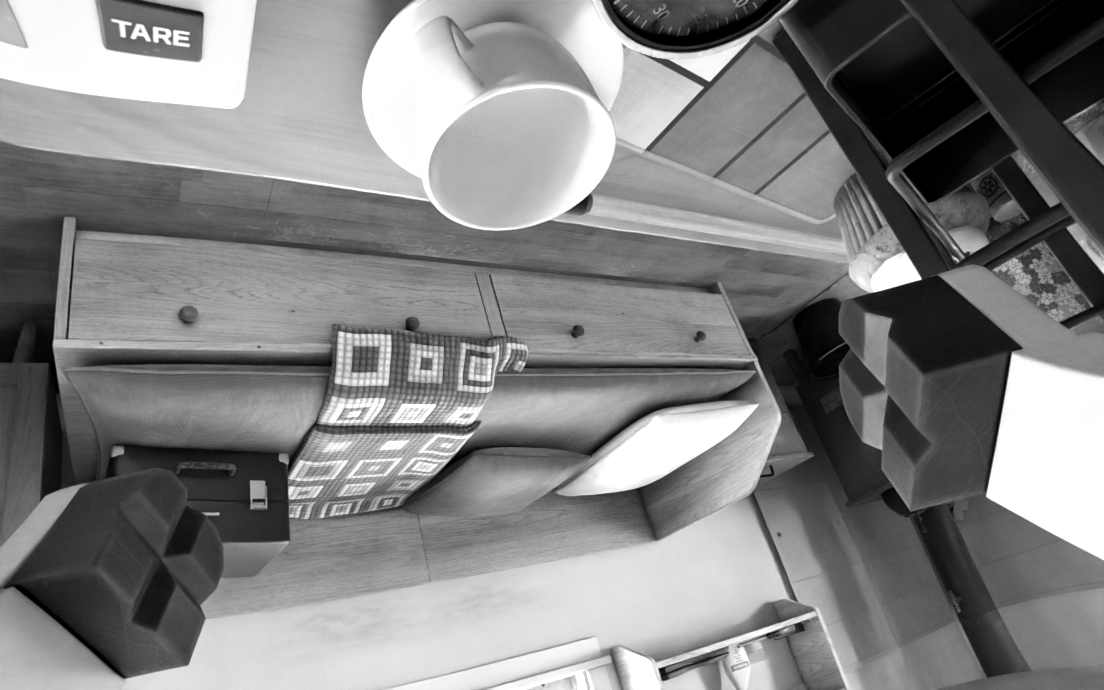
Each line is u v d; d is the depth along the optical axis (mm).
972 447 62
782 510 2929
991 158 267
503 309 1718
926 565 3229
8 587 63
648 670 2055
